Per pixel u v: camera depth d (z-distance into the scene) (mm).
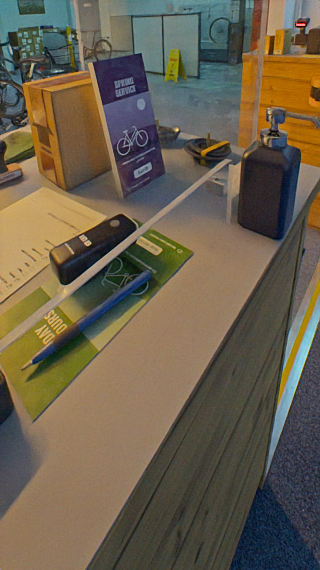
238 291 304
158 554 288
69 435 207
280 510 816
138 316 285
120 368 244
